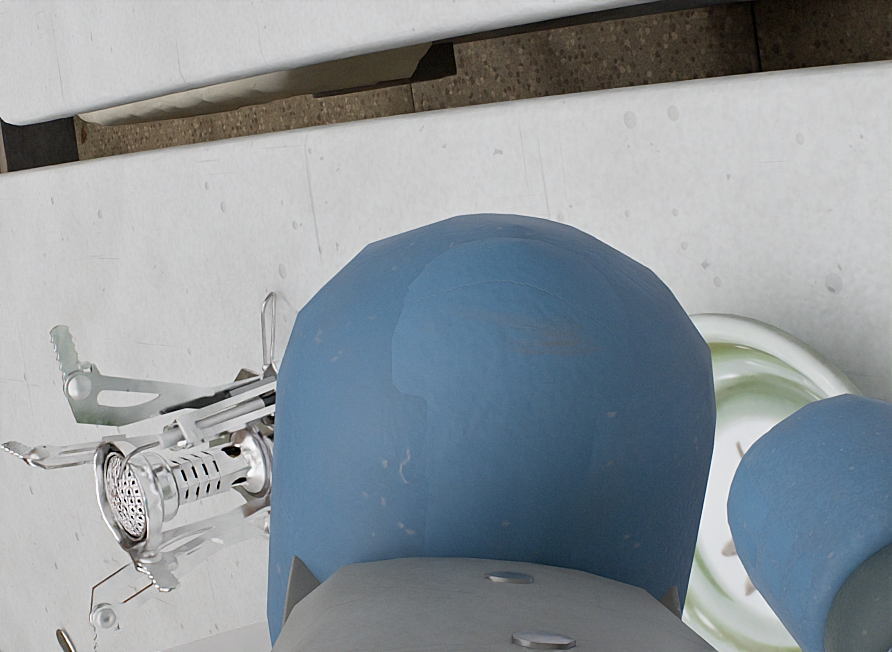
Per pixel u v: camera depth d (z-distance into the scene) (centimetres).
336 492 7.3
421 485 7.0
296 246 45.1
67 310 60.9
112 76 53.1
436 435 6.9
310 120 178.3
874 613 12.2
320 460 7.3
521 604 5.6
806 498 13.5
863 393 29.0
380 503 7.1
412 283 7.3
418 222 39.8
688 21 127.1
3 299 67.1
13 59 60.7
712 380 7.9
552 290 7.1
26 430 68.1
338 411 7.2
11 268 65.4
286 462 7.7
